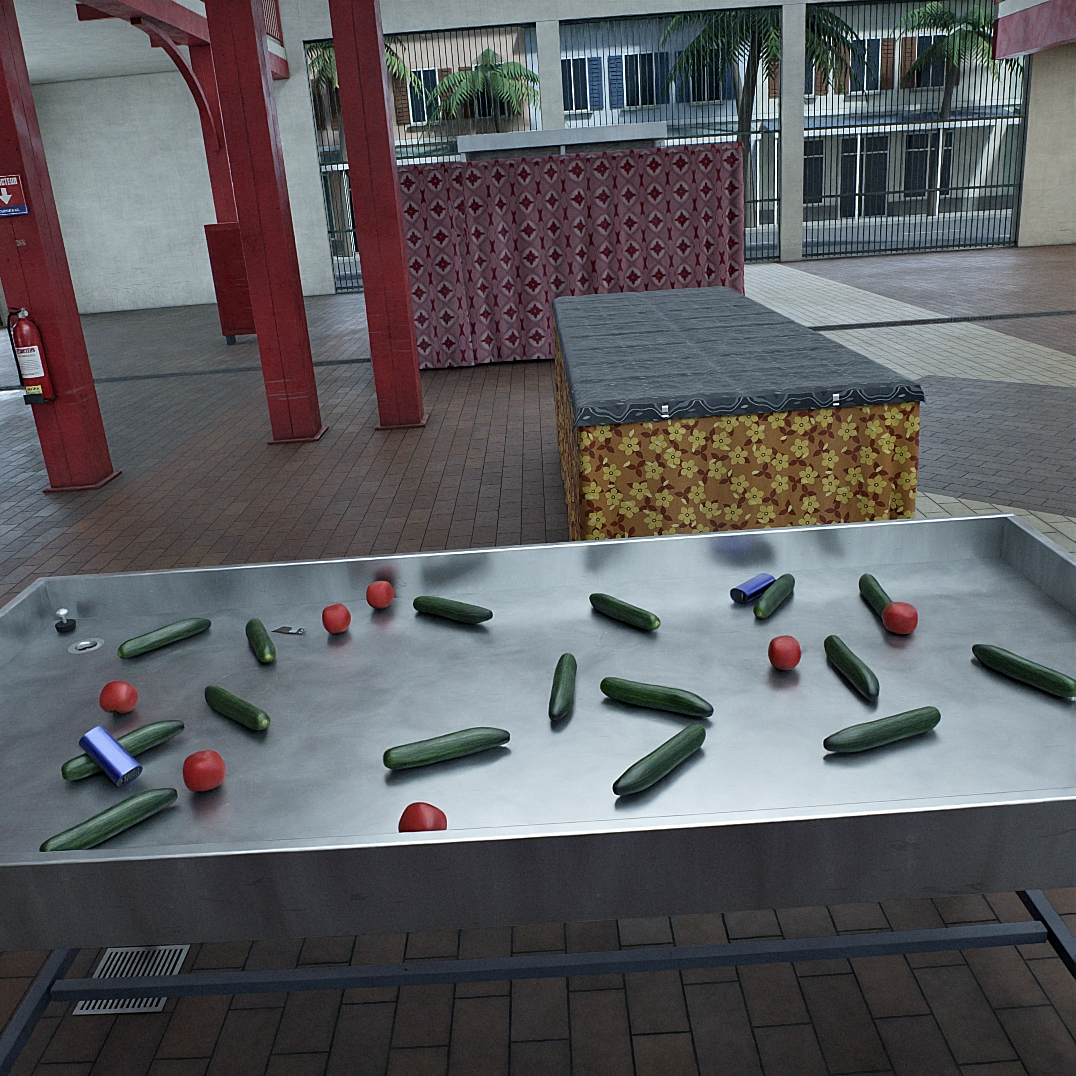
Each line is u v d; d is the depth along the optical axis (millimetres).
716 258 9172
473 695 1667
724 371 3370
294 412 6997
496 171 8917
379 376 7113
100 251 18018
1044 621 1774
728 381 3174
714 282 9259
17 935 1191
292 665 1823
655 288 9271
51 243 5844
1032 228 17997
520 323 9405
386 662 1808
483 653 1816
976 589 1928
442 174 8907
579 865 1158
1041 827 1146
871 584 1899
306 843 1157
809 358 3495
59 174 17540
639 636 1838
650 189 8977
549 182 8956
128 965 2209
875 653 1706
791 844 1151
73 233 17901
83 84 17024
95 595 2090
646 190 8981
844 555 2071
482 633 1898
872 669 1653
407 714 1621
